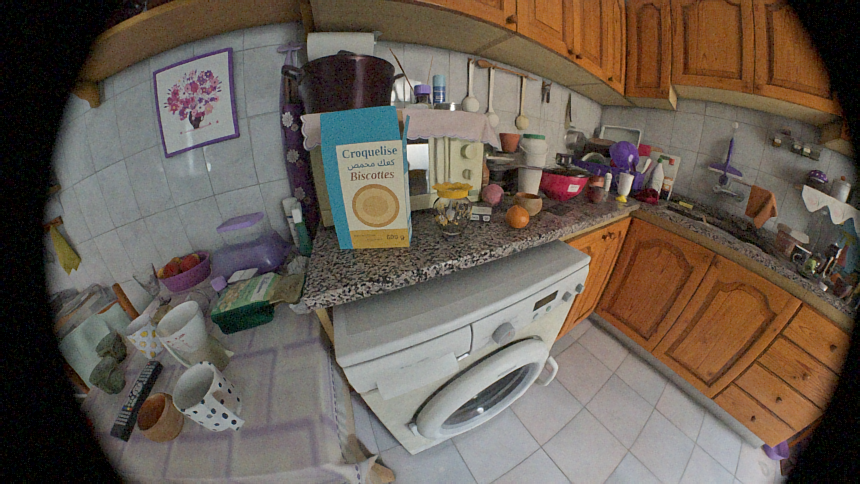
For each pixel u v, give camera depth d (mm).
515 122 1009
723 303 501
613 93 947
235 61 368
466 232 481
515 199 581
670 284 747
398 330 289
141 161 279
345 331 279
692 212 858
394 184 358
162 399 116
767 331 296
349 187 350
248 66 403
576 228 553
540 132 1113
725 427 368
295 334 360
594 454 550
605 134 1285
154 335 194
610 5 607
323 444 190
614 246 904
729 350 447
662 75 685
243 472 114
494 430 725
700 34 399
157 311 273
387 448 637
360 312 316
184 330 176
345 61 356
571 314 954
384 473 452
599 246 778
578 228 560
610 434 609
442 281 398
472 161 593
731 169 611
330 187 345
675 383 717
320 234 466
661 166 915
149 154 294
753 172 501
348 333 275
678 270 706
